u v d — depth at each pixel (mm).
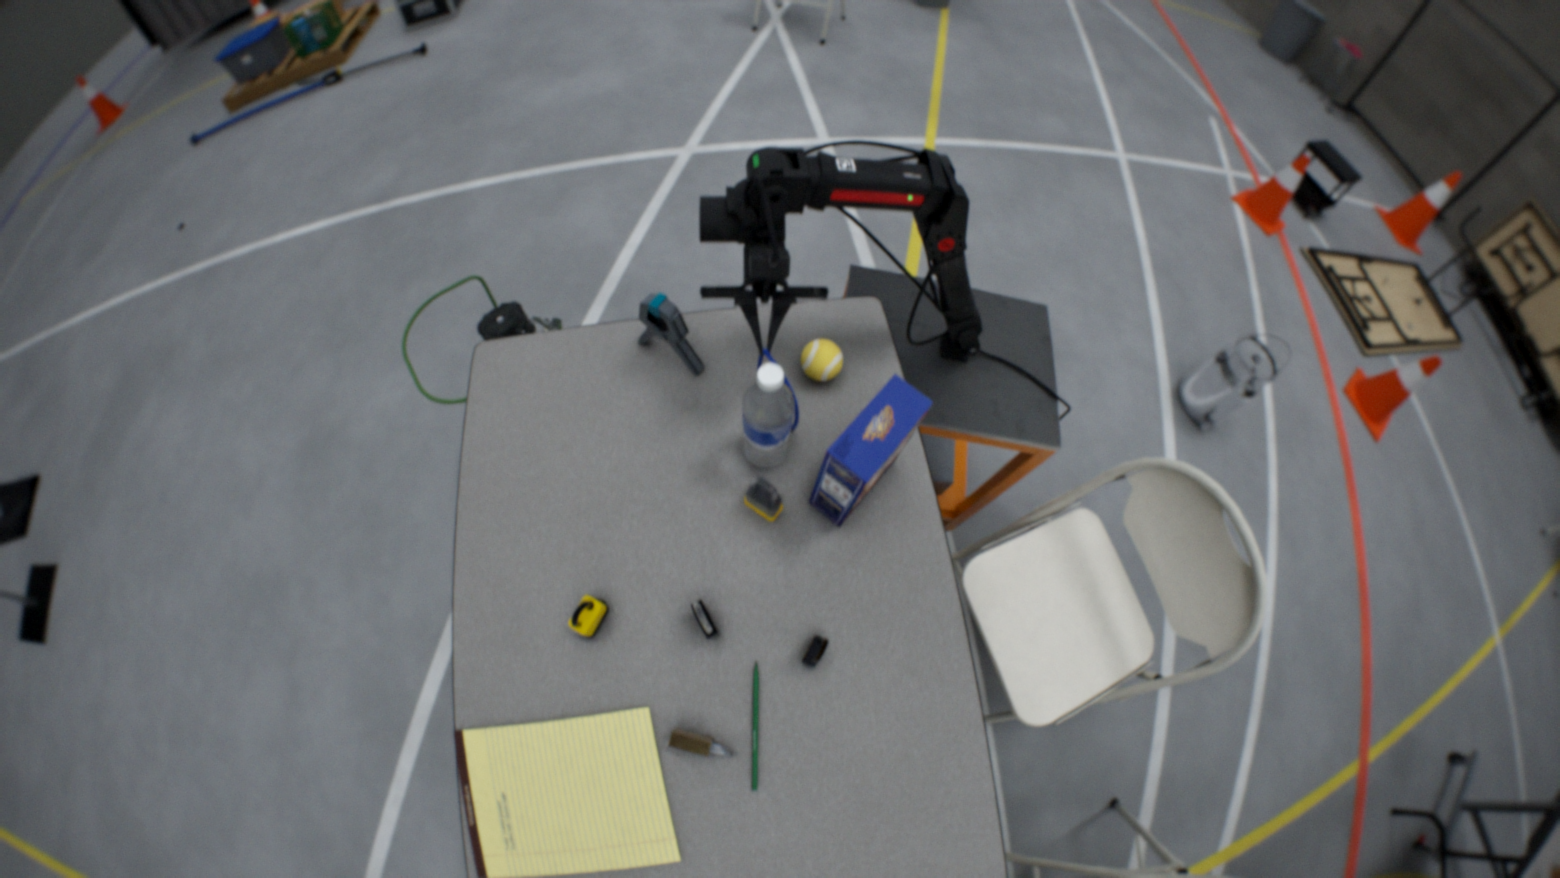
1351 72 2992
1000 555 1049
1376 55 2640
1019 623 993
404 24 2965
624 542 764
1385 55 2409
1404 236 2338
